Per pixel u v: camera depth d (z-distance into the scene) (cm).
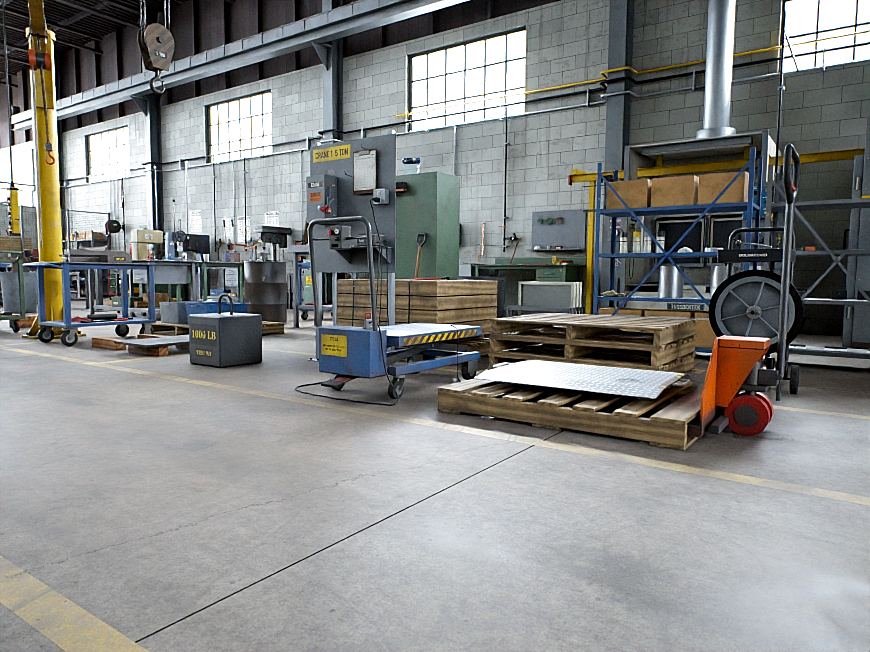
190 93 1514.6
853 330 625.4
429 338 370.0
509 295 1028.7
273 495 195.4
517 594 135.9
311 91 1259.3
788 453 247.7
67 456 234.8
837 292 494.2
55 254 658.5
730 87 792.2
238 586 138.2
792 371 369.8
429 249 679.1
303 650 114.9
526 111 989.0
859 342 622.9
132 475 213.4
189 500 190.4
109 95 1589.5
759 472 223.1
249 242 1389.6
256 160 1370.2
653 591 137.7
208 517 177.2
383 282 510.3
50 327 616.1
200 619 124.9
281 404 332.3
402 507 186.2
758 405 271.4
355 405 331.5
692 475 219.0
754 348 270.2
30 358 500.7
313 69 1252.0
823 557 155.3
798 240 785.2
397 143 1141.9
